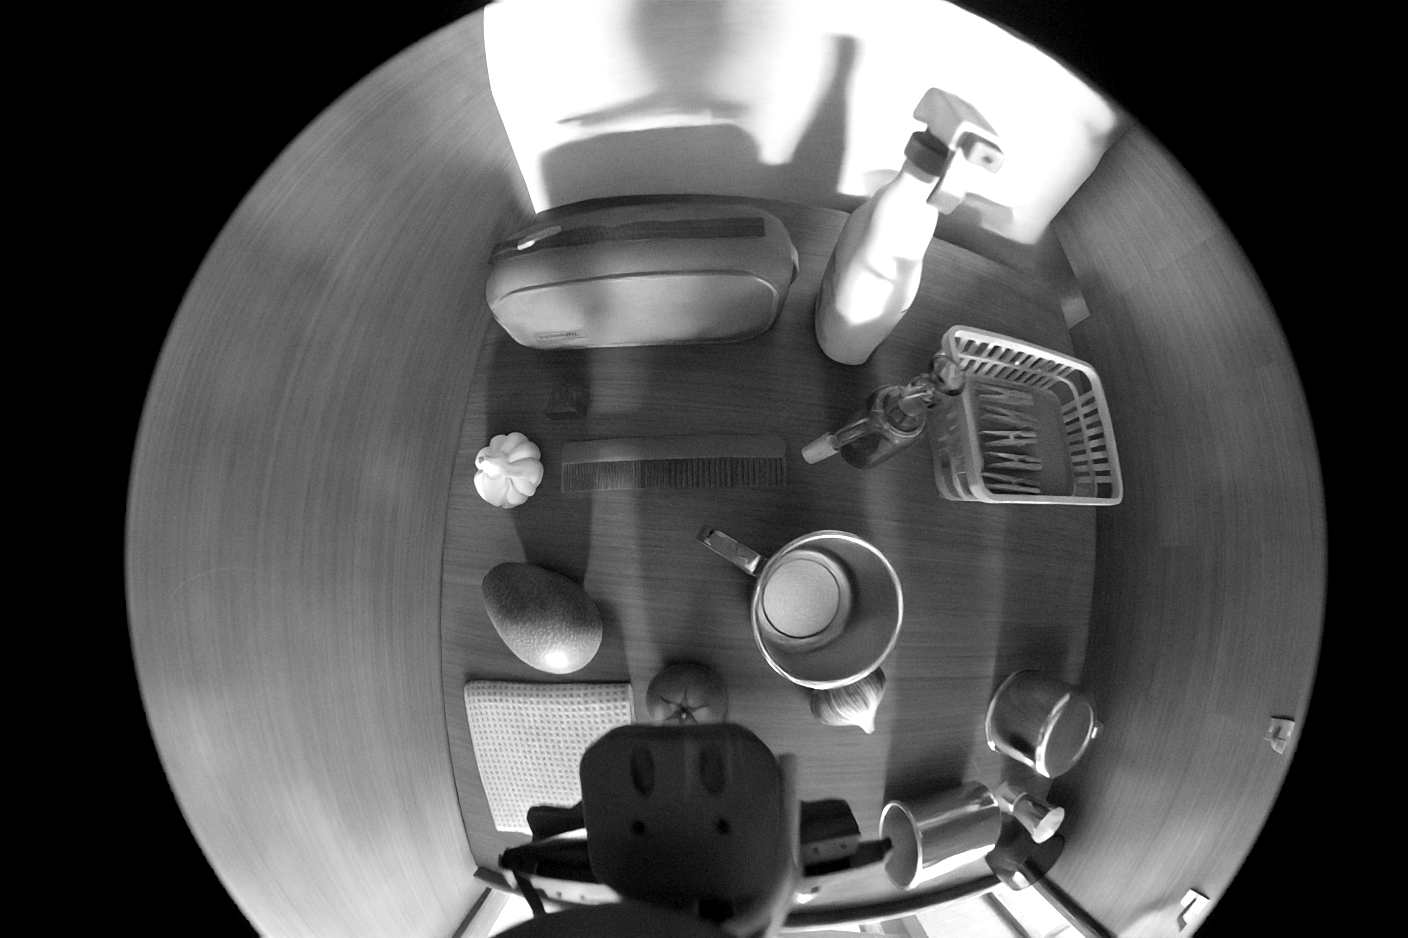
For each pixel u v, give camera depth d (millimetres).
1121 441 297
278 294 75
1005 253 407
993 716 331
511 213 291
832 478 340
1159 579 242
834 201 372
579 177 302
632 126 241
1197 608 182
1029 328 350
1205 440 162
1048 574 345
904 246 194
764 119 246
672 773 93
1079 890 206
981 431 342
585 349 336
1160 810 152
